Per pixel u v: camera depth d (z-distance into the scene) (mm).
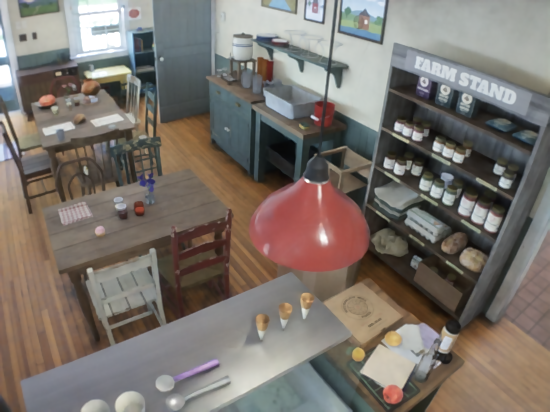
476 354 2698
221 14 5114
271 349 1312
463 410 2326
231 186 4417
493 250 2418
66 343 2577
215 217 2651
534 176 2192
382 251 3399
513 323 2945
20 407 2132
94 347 2580
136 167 4657
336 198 930
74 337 2628
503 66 2377
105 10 5987
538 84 2218
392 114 2955
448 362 1576
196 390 1136
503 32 2300
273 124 3927
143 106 6323
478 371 2575
